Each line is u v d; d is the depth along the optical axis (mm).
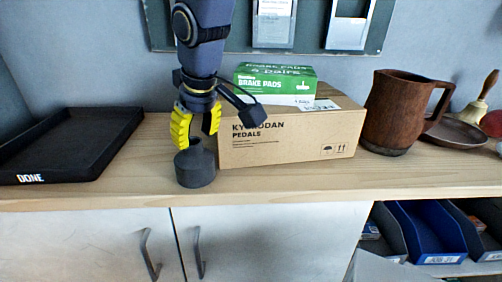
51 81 619
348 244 512
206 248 480
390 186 431
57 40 571
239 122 410
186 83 281
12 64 591
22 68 597
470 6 604
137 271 503
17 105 619
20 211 382
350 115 451
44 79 615
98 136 541
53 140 519
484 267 718
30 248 439
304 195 413
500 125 579
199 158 395
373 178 449
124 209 407
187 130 330
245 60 630
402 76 519
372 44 617
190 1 213
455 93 732
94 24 560
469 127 620
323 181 436
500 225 786
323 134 461
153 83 643
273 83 433
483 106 673
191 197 395
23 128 635
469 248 748
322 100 485
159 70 626
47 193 385
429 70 686
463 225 767
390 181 443
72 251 453
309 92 436
